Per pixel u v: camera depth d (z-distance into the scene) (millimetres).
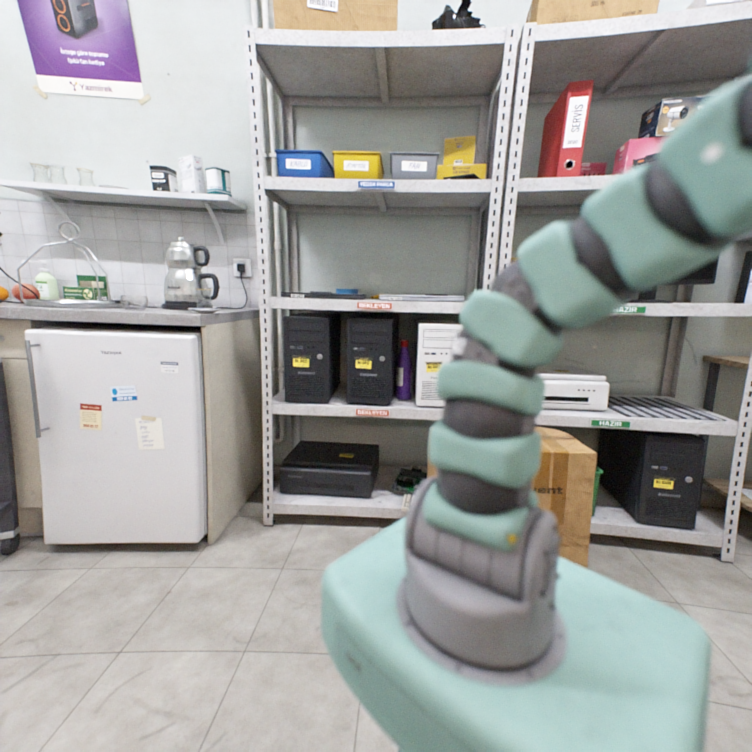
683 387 2069
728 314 1571
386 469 2157
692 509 1716
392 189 1556
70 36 1963
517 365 421
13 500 1665
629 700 417
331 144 1968
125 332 1546
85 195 1949
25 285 1831
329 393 1736
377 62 1601
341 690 1120
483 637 425
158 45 1948
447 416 466
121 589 1477
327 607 546
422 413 1696
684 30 1516
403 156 1571
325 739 1016
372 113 1938
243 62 1937
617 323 2034
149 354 1519
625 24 1442
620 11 1498
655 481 1709
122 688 1147
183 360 1516
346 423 2196
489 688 415
